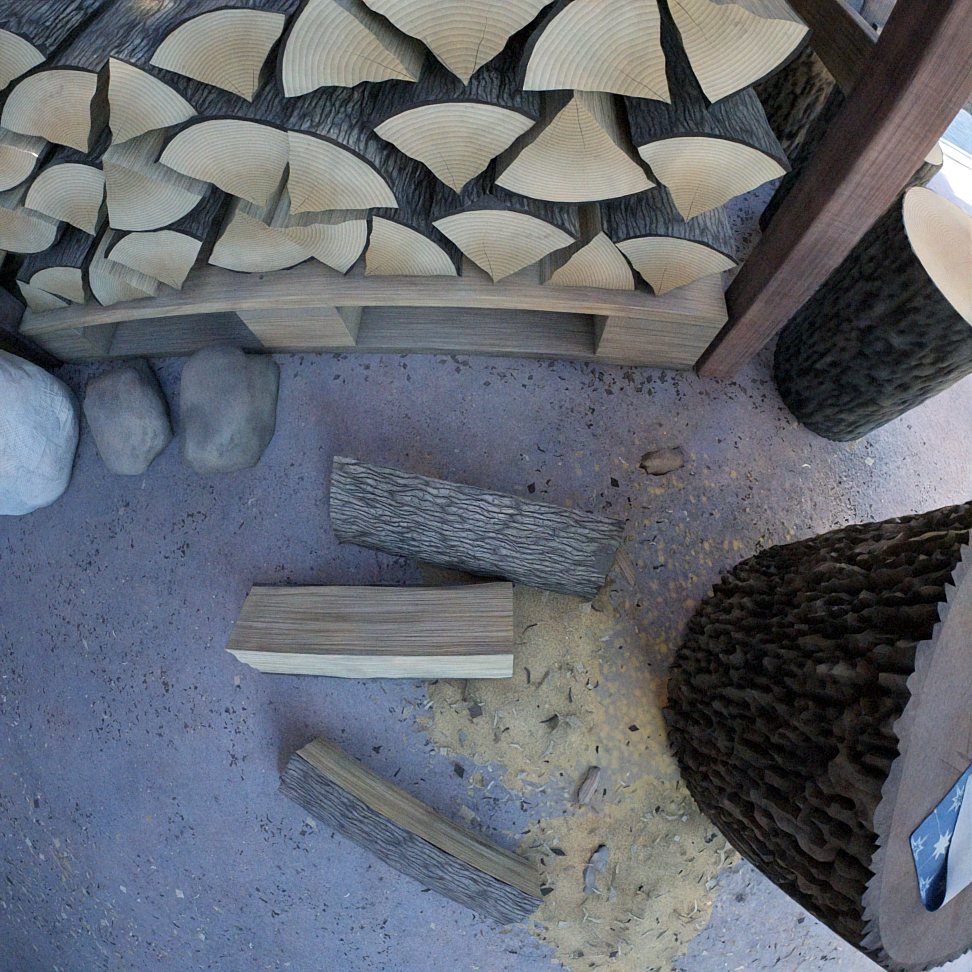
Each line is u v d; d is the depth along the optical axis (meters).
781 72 0.565
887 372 0.452
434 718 0.558
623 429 0.645
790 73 0.553
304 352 0.679
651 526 0.612
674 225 0.429
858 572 0.312
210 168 0.364
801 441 0.637
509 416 0.652
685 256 0.452
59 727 0.540
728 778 0.362
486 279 0.541
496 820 0.523
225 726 0.553
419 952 0.469
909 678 0.187
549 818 0.522
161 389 0.663
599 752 0.542
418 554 0.567
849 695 0.238
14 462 0.498
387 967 0.460
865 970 0.391
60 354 0.657
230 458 0.586
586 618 0.582
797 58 0.520
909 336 0.395
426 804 0.530
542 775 0.535
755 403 0.651
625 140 0.355
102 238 0.477
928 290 0.343
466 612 0.530
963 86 0.155
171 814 0.515
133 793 0.520
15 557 0.611
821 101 0.569
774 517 0.611
